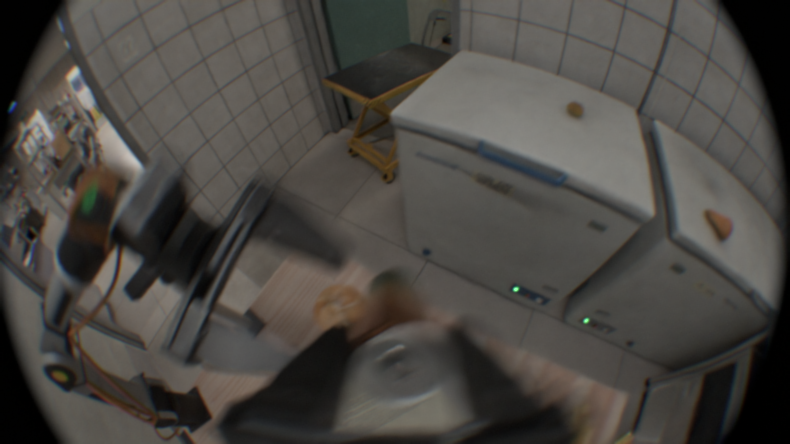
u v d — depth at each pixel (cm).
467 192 83.8
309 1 125.6
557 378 41.9
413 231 122.3
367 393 13.9
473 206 87.3
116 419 47.7
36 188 270.6
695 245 41.2
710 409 29.0
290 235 18.7
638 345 85.8
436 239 116.7
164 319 131.2
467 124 68.4
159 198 10.3
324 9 139.8
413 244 132.2
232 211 18.1
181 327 12.8
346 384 12.6
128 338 108.3
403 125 76.1
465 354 12.7
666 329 67.2
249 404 8.5
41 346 9.0
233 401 9.1
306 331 53.3
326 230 19.7
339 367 12.2
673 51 47.7
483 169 72.9
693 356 62.8
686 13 31.6
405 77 128.1
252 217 17.8
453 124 68.7
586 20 65.0
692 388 46.9
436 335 14.5
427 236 118.9
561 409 8.4
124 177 15.7
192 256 14.4
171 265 14.2
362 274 59.7
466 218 94.2
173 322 13.2
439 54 144.1
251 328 53.0
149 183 10.2
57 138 113.4
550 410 7.8
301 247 18.7
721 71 33.5
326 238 19.4
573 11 65.5
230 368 13.3
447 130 69.0
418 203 103.4
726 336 42.2
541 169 60.8
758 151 32.2
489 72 85.8
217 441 38.8
